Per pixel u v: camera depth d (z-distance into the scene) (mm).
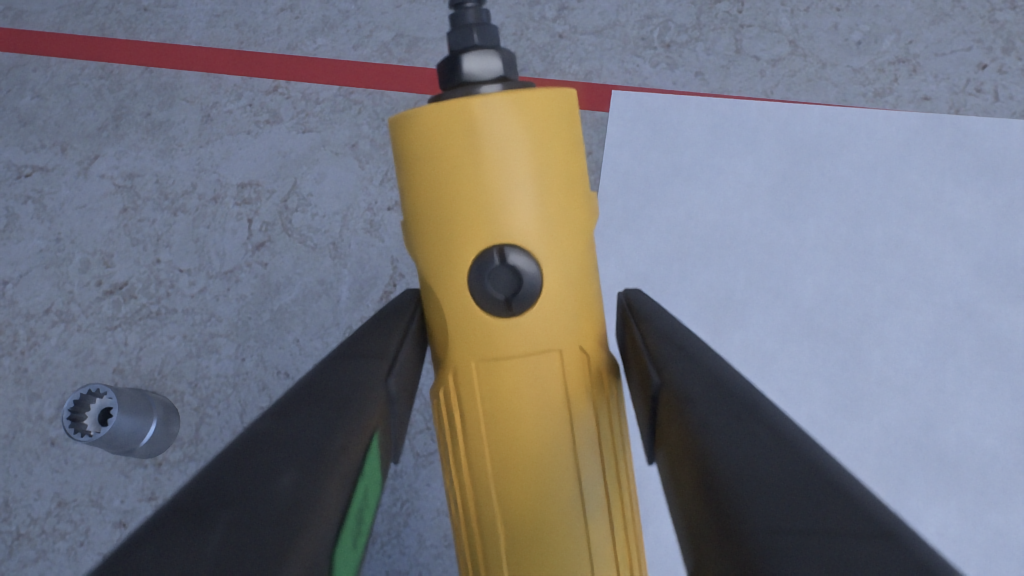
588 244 140
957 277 336
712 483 89
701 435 99
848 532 78
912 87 368
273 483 88
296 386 115
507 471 139
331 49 415
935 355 327
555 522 139
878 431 320
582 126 382
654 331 136
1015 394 318
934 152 355
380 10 419
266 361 362
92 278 387
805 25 385
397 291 365
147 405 335
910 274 339
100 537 344
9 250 398
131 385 366
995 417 316
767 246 350
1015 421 315
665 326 138
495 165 130
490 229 132
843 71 375
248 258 380
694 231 357
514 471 138
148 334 373
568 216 136
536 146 132
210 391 360
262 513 82
